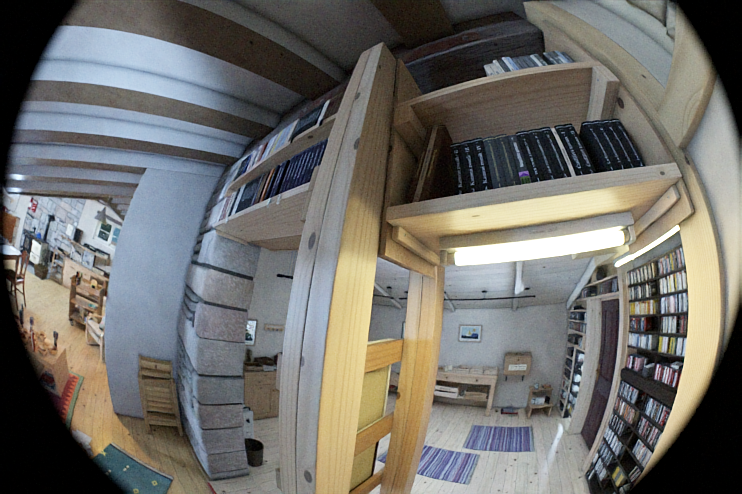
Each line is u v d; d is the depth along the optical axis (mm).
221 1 370
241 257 1348
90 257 1883
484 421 1945
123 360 689
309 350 259
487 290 2735
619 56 155
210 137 1443
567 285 2119
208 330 1015
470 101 443
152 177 1348
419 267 504
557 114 391
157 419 602
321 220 350
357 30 768
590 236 272
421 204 360
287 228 952
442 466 1092
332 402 230
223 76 856
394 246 411
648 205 175
